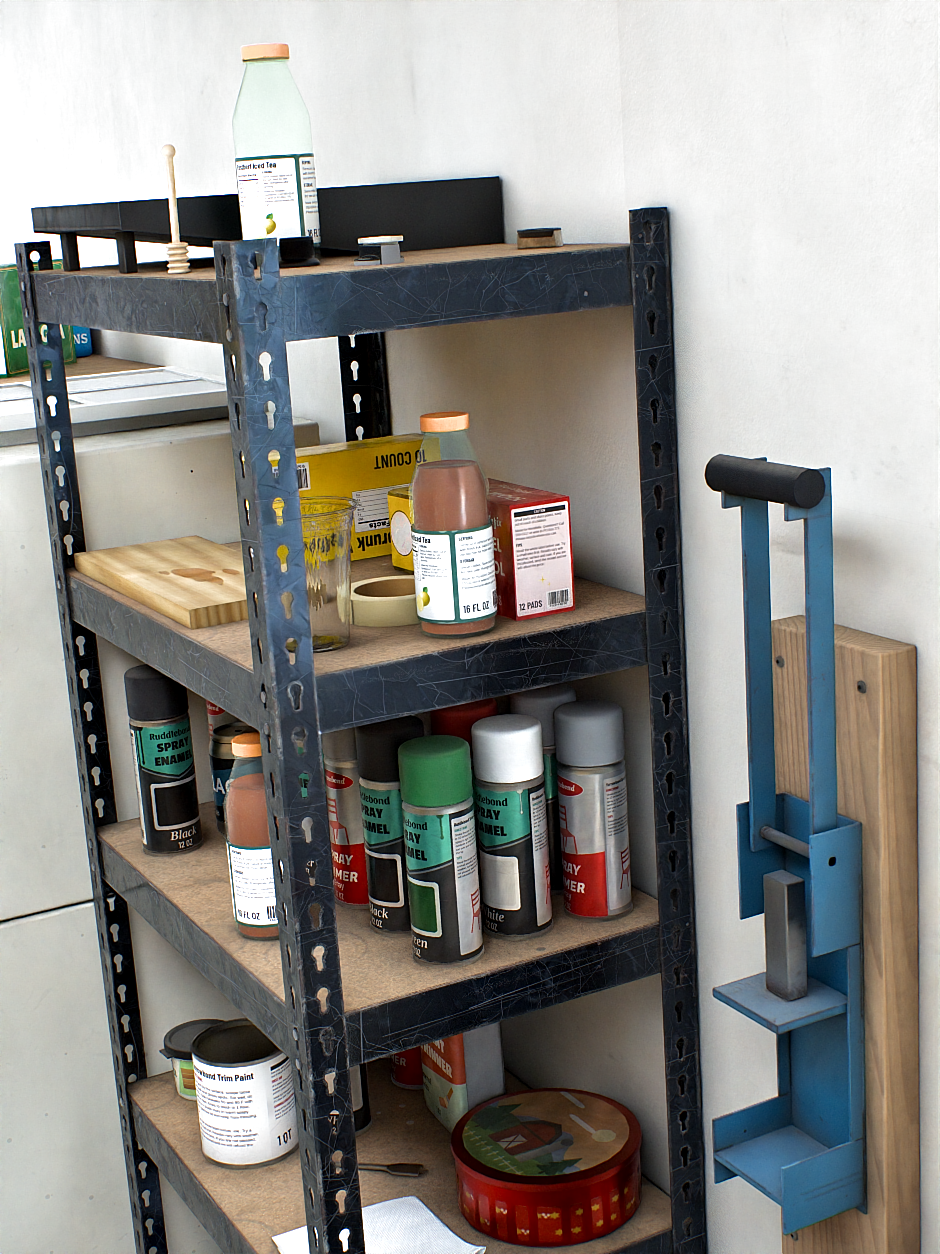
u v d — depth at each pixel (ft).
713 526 5.240
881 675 4.517
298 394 7.728
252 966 5.497
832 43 4.457
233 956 5.584
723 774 5.410
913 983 4.761
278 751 4.881
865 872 4.694
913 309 4.366
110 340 9.864
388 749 5.499
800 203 4.664
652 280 5.177
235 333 4.638
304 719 4.901
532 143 5.748
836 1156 4.843
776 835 4.821
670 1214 5.946
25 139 10.627
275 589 4.792
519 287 4.987
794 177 4.667
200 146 8.231
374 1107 6.766
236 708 5.145
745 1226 5.729
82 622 6.407
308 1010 5.069
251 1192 6.245
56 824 6.872
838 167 4.514
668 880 5.591
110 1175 7.242
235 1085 6.321
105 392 7.556
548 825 5.832
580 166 5.530
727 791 5.406
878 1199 4.883
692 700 5.488
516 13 5.701
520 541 5.308
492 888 5.548
